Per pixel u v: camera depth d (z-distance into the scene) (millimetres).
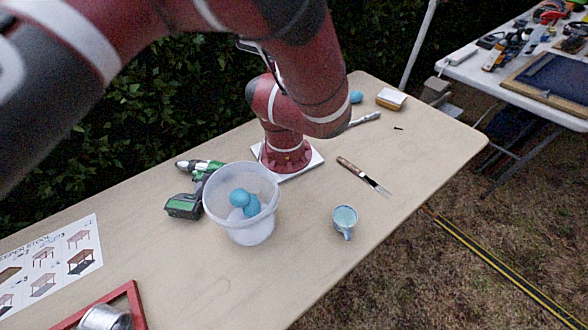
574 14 1822
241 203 699
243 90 1197
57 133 197
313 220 770
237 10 209
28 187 935
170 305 624
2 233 882
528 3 2796
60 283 664
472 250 1418
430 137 1002
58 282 666
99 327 528
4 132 166
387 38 1769
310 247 714
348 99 454
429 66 2235
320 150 969
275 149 839
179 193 783
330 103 399
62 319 609
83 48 200
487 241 1457
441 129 1032
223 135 1039
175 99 1081
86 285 660
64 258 709
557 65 1267
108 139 1009
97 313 547
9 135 168
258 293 638
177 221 779
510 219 1547
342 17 1392
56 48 183
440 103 1237
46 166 929
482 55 1444
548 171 1789
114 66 232
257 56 1126
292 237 735
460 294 1276
